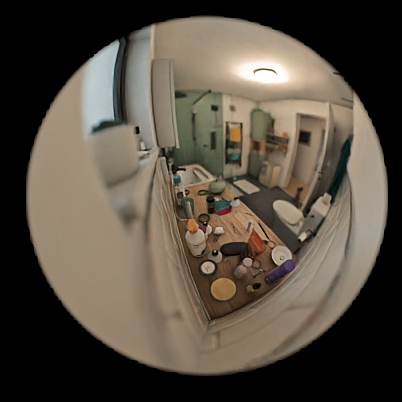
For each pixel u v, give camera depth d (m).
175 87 1.231
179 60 0.496
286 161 2.073
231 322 0.114
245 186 2.581
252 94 1.559
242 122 2.288
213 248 0.449
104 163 0.085
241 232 0.512
